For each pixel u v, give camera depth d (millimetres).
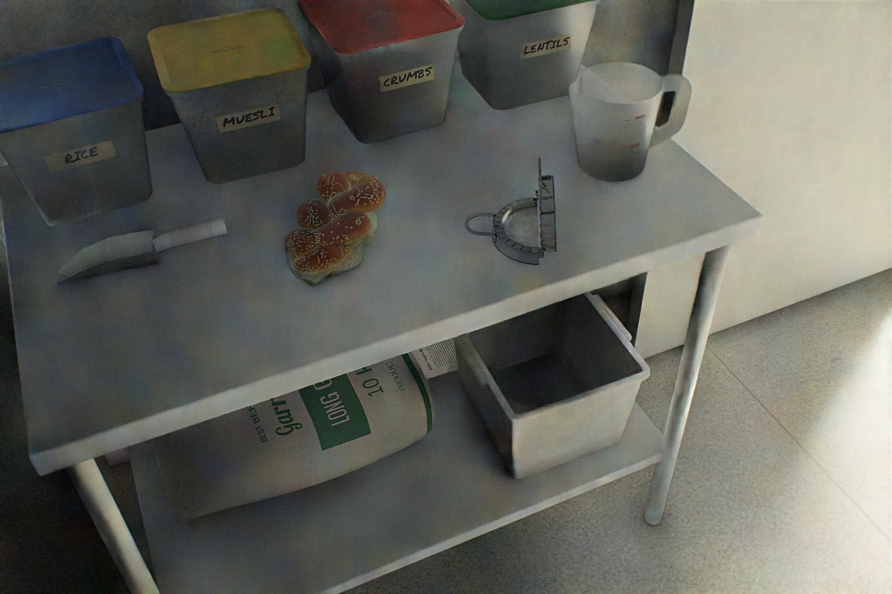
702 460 1815
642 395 1950
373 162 1308
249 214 1221
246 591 1380
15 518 1756
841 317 2114
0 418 1951
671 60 1528
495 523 1466
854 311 2128
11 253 1171
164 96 1386
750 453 1825
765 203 1841
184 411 969
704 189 1236
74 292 1110
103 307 1087
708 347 2053
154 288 1111
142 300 1095
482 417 1595
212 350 1027
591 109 1403
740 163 1726
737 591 1599
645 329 1948
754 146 1711
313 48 1440
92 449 947
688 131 1607
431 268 1125
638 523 1709
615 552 1664
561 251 1143
